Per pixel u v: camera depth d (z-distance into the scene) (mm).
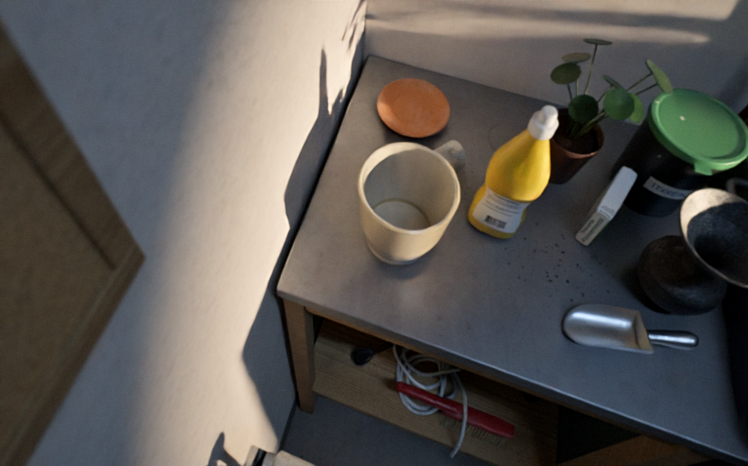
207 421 547
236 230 482
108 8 229
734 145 622
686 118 647
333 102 781
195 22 308
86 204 221
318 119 708
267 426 936
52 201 207
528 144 555
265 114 480
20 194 189
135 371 348
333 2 626
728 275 547
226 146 406
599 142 707
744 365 583
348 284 654
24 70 170
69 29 209
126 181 278
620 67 768
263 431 907
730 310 631
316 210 718
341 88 816
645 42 725
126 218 288
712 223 587
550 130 529
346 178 752
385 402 1088
